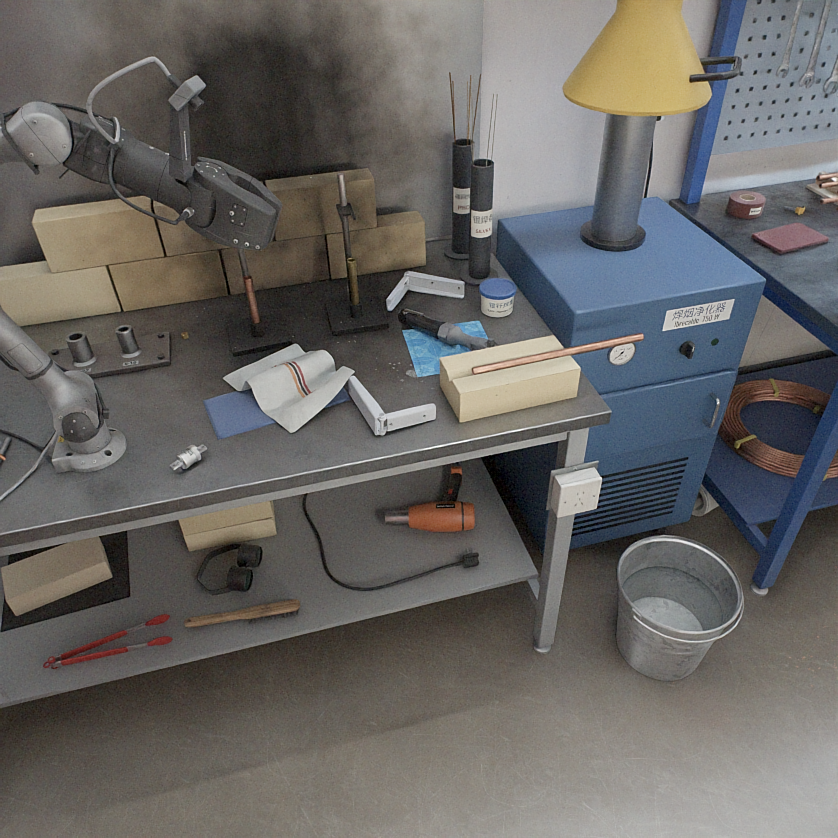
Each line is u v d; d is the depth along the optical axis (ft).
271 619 5.670
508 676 5.838
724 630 6.113
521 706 5.640
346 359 4.733
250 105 5.016
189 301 5.342
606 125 4.988
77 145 3.094
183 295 5.299
